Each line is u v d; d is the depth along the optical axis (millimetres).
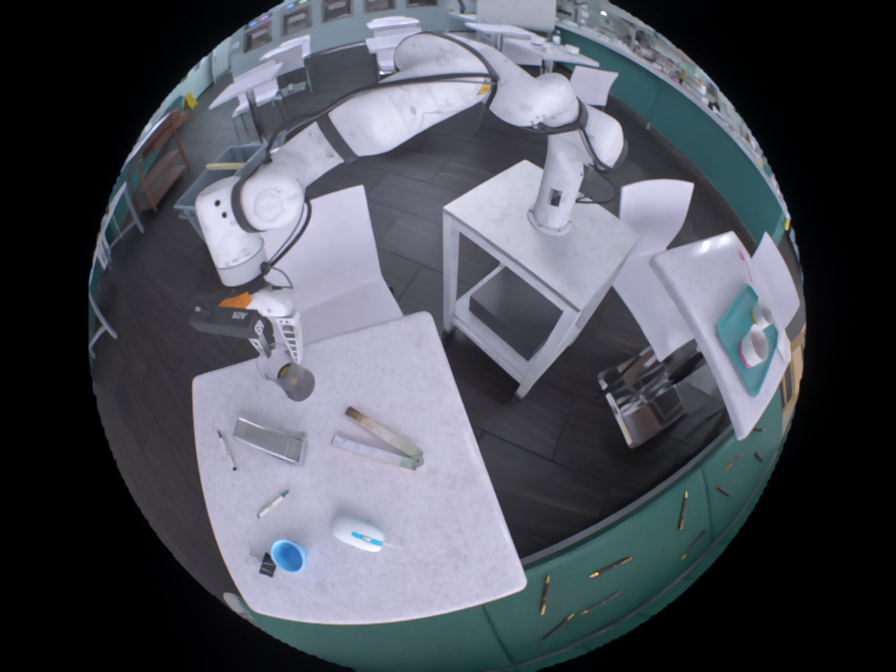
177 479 1102
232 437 524
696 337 690
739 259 802
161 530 866
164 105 2649
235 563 408
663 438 1258
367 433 566
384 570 444
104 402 1191
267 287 422
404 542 472
